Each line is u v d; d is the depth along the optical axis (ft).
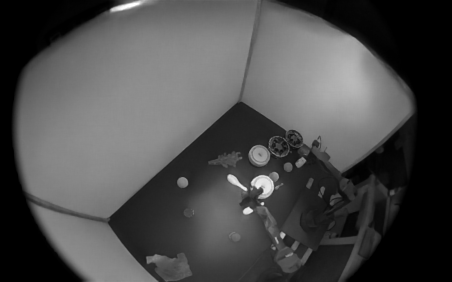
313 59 2.347
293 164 3.415
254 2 2.191
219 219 2.624
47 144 0.807
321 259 2.488
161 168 3.165
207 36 1.986
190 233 2.404
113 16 0.809
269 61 3.134
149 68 1.581
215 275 1.836
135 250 1.980
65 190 1.158
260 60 3.284
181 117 2.730
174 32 1.521
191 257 2.074
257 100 4.166
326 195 2.840
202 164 3.358
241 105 4.540
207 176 3.192
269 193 2.727
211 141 3.737
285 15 2.138
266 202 2.852
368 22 3.565
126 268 1.353
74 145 1.154
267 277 1.615
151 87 1.781
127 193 2.529
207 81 2.723
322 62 2.236
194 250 2.179
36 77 0.499
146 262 1.854
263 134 3.938
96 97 1.190
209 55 2.308
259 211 2.032
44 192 0.817
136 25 1.098
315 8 5.659
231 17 2.068
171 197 2.842
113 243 1.743
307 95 2.948
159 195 2.838
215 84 3.007
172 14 1.320
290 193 2.957
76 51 0.752
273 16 2.319
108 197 2.060
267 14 2.369
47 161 0.838
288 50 2.629
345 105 2.315
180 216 2.610
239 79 3.781
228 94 3.780
